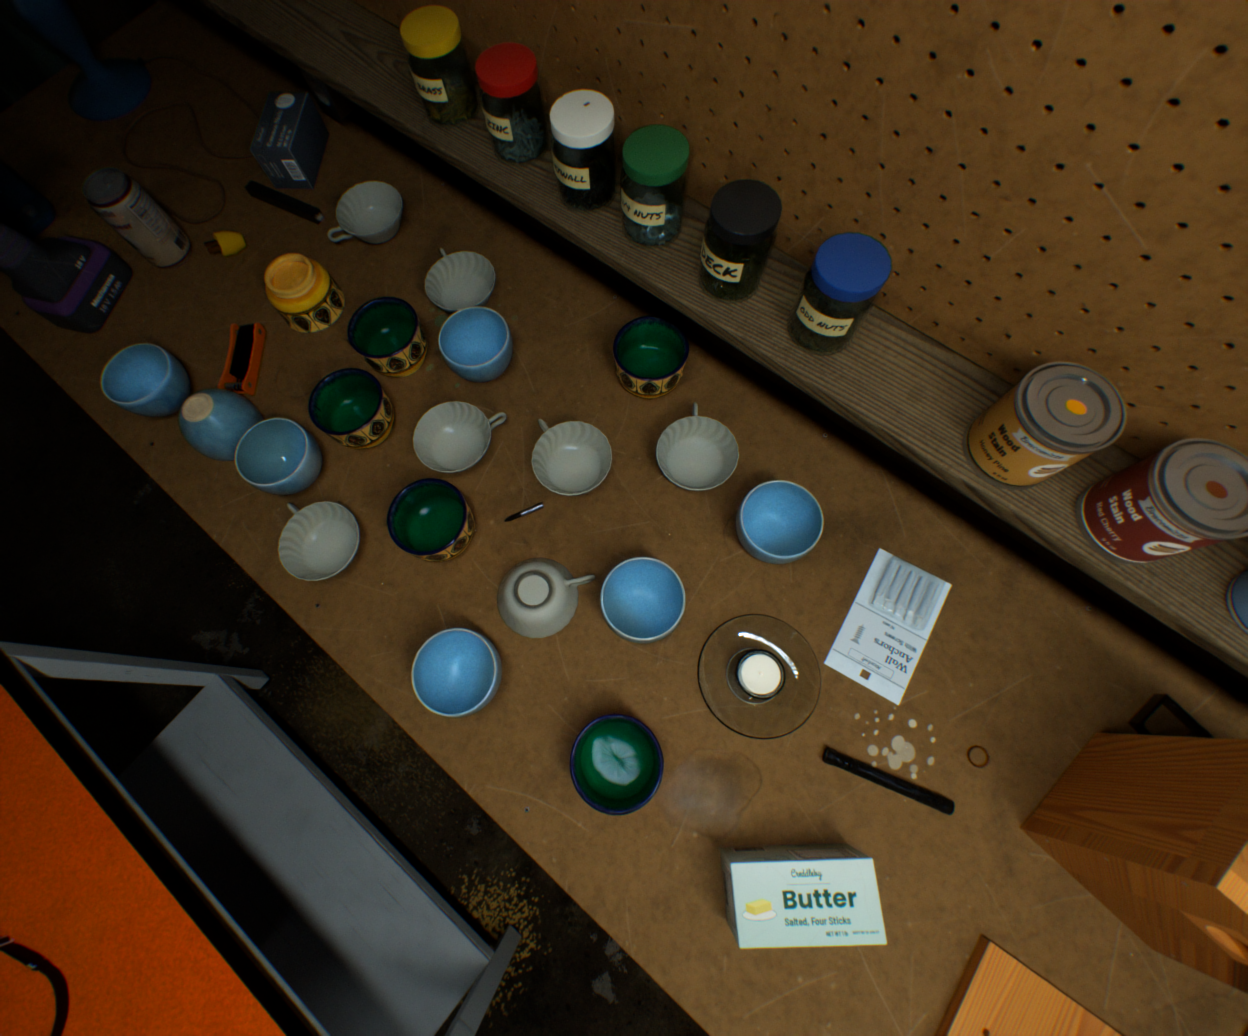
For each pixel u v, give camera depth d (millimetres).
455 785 1451
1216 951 442
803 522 650
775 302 542
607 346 764
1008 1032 511
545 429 691
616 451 718
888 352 520
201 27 1007
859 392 509
